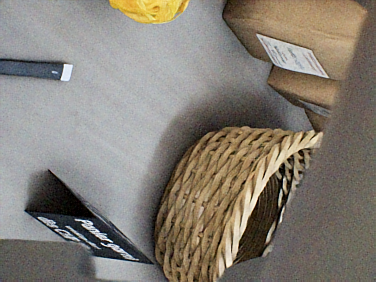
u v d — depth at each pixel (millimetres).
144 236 715
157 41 643
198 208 682
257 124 833
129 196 677
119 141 641
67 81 567
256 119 828
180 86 691
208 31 701
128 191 673
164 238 715
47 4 527
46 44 538
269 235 925
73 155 598
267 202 903
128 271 711
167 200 715
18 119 537
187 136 725
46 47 539
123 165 656
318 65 698
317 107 808
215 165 694
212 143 721
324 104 792
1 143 530
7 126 530
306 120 934
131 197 680
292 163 938
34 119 551
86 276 67
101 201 645
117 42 601
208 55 713
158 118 678
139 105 649
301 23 667
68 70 557
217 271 658
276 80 815
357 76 51
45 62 542
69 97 575
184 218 694
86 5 559
